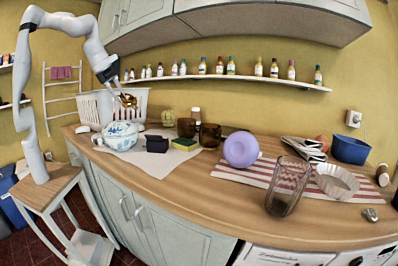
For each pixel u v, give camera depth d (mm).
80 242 509
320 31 342
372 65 291
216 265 283
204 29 600
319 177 254
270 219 198
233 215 216
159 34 656
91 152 407
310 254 156
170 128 753
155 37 696
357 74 372
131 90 647
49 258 356
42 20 178
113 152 425
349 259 100
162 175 328
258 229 181
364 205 148
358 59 341
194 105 862
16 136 605
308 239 139
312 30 365
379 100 315
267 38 570
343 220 144
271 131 692
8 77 393
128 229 488
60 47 876
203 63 706
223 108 785
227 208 233
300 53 515
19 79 190
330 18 229
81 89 1306
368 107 374
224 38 670
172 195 263
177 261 377
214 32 630
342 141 365
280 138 658
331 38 348
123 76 1106
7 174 385
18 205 212
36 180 310
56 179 393
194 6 396
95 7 1023
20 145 657
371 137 387
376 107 338
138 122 755
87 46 296
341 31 259
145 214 351
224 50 691
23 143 260
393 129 268
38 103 826
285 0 258
